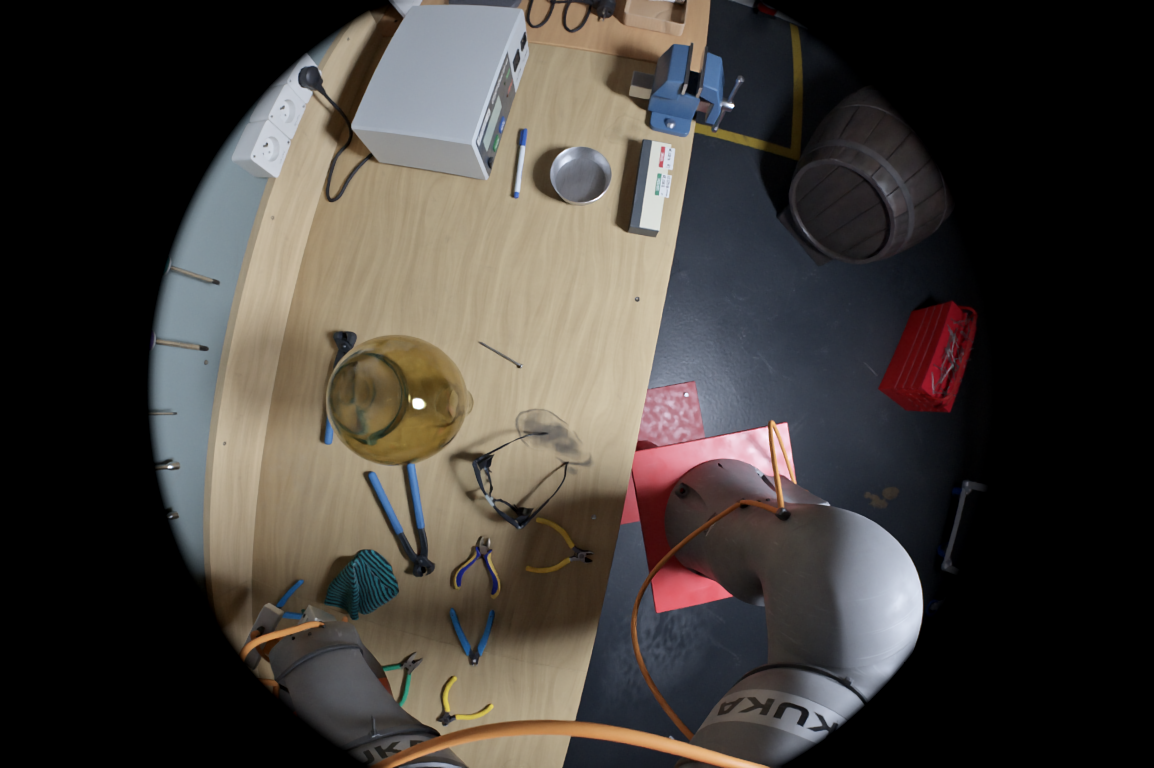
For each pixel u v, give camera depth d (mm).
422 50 560
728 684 1536
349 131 656
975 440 1560
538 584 659
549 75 681
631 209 659
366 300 671
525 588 659
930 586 1543
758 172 1589
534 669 655
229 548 592
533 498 662
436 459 664
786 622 341
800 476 1558
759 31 1610
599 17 685
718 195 1586
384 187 676
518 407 666
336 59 582
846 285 1577
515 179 676
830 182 1207
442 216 674
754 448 724
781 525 409
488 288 671
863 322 1573
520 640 656
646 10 682
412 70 559
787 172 1590
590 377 667
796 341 1571
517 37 585
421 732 256
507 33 561
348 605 635
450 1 671
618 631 1543
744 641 1541
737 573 494
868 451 1560
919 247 1582
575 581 659
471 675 654
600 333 669
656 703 1534
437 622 657
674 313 1574
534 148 677
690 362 1569
